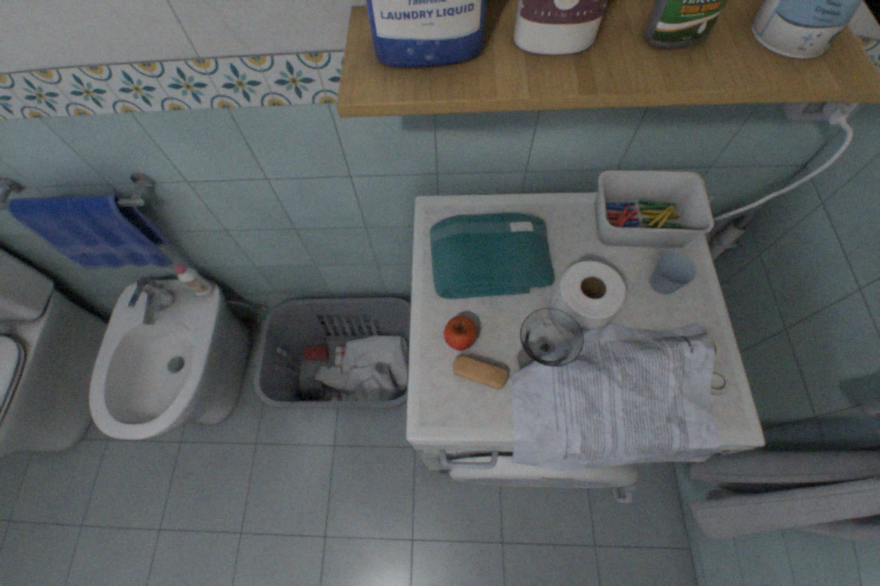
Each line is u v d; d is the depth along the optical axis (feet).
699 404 2.346
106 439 5.359
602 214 2.649
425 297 2.762
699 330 2.449
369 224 3.777
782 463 2.604
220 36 2.258
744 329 3.628
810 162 2.941
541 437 2.353
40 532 4.951
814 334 2.921
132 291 4.688
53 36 2.264
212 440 5.264
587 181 3.202
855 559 2.556
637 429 2.322
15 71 2.455
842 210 2.697
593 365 2.404
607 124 2.718
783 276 3.197
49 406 4.769
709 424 2.314
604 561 4.459
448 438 2.394
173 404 4.124
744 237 3.623
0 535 4.961
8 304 4.211
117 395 4.387
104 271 4.699
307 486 4.969
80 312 5.234
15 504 5.101
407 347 5.492
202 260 4.424
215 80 2.494
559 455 2.402
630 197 2.927
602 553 4.490
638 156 2.958
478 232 2.737
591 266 2.414
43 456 5.323
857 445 2.589
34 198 3.233
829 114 2.353
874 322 2.486
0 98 2.623
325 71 2.426
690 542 4.448
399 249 4.138
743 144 2.832
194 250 4.248
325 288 4.940
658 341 2.429
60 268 4.661
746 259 3.600
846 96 1.687
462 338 2.439
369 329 5.449
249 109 2.683
